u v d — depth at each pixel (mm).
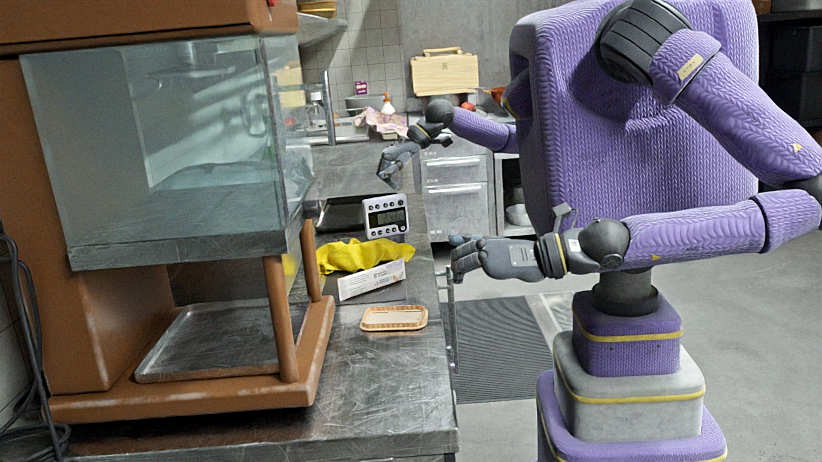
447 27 3780
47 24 676
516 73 1304
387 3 3734
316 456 777
